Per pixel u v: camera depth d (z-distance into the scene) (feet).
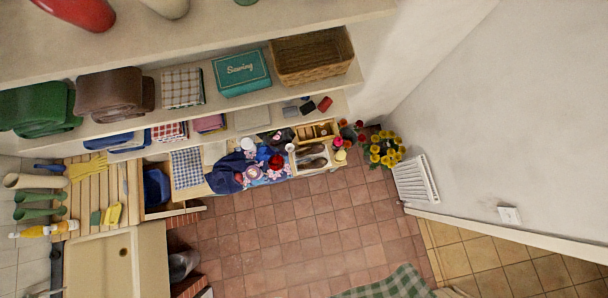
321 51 2.598
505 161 3.168
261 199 7.316
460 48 3.541
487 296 6.665
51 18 1.502
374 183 7.410
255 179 4.498
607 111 2.013
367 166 7.536
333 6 1.511
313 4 1.516
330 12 1.501
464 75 3.578
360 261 6.894
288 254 6.948
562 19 2.192
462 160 4.050
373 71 3.858
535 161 2.748
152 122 2.445
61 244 4.318
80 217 4.397
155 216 4.934
